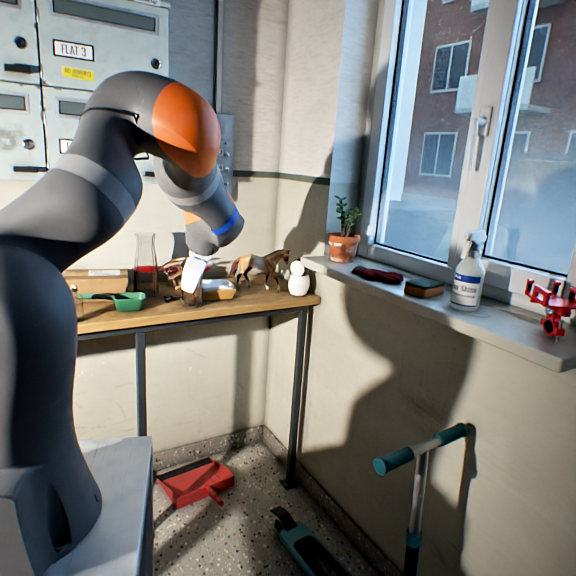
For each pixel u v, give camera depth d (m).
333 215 1.610
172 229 1.692
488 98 1.153
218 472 1.922
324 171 1.591
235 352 1.970
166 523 1.647
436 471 1.265
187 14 1.529
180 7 1.512
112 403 1.750
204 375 1.922
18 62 1.131
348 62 1.483
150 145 0.809
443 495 1.251
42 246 0.697
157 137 0.789
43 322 0.594
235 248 1.842
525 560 1.056
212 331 1.887
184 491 1.801
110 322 1.303
